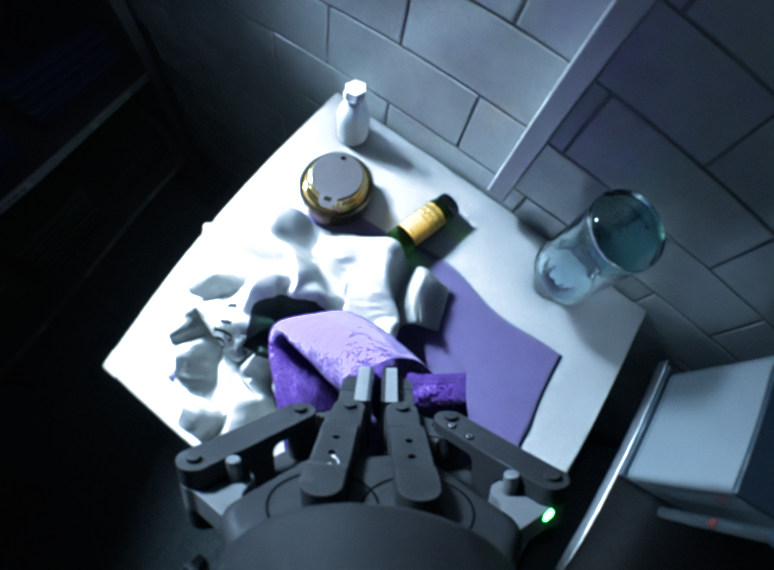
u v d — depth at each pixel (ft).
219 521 0.350
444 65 1.391
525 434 1.609
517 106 1.379
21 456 2.825
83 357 3.190
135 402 3.241
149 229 3.689
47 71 1.958
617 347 1.817
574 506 3.549
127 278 3.507
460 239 1.769
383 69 1.557
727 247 1.345
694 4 0.806
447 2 1.163
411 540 0.243
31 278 2.776
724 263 1.417
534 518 0.414
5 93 1.861
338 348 0.873
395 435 0.469
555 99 1.165
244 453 0.420
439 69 1.425
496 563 0.266
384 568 0.214
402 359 0.783
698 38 0.867
